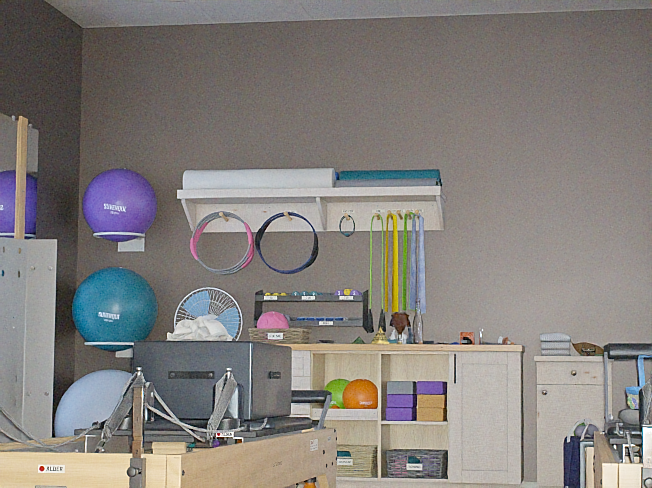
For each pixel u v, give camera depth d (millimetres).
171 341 5004
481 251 8794
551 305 8694
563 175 8753
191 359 4983
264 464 4583
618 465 3428
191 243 8927
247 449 4352
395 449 8702
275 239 9017
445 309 8799
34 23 8530
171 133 9195
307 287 8955
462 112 8892
